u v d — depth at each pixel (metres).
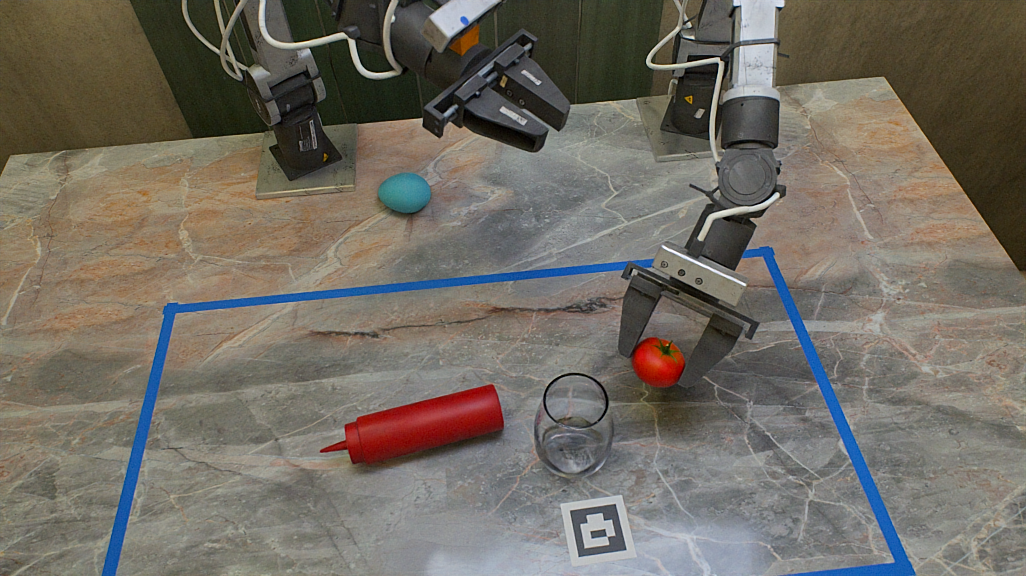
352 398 0.911
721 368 0.922
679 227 1.072
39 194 1.156
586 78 1.417
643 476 0.836
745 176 0.754
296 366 0.942
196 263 1.056
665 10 1.326
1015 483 0.818
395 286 1.019
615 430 0.873
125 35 1.268
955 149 1.664
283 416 0.898
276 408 0.905
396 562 0.785
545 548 0.789
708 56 1.074
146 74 1.329
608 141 1.193
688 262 0.721
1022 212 1.858
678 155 1.151
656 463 0.846
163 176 1.173
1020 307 0.966
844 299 0.983
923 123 1.594
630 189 1.123
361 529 0.808
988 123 1.612
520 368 0.931
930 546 0.779
